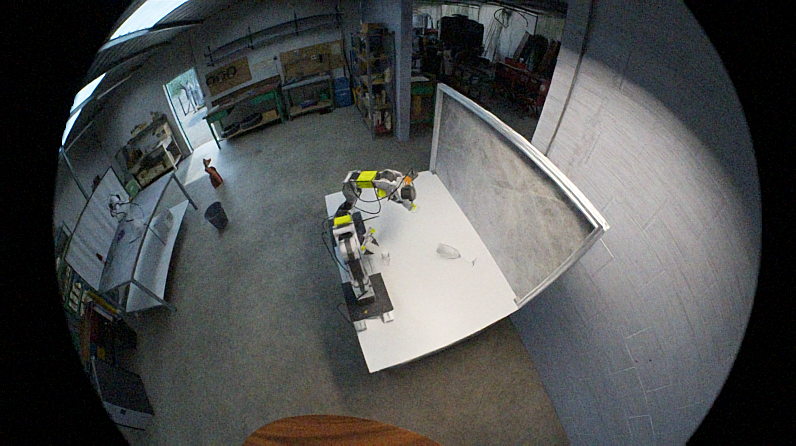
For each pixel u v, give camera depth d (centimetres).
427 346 91.2
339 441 61.2
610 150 62.3
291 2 238.5
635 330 57.0
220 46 230.6
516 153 81.4
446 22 562.5
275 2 222.4
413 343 92.1
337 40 344.9
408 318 99.6
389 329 96.0
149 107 205.8
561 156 90.0
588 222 56.4
